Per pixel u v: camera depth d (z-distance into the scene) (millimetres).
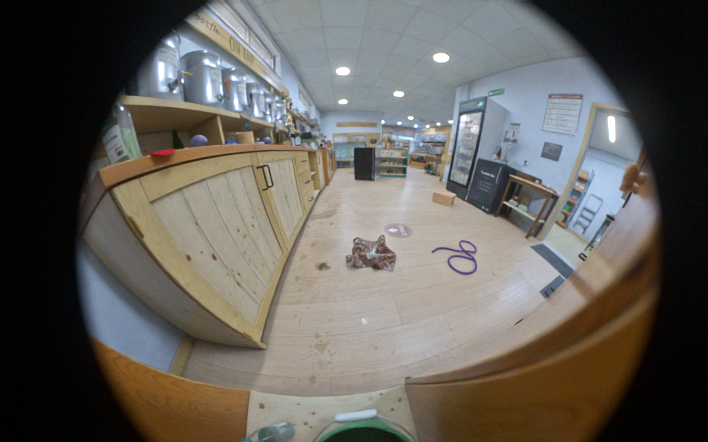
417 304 713
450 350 504
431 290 784
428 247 1122
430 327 605
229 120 477
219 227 322
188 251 204
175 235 166
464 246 1144
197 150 182
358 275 881
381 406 294
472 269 912
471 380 106
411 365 472
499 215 1929
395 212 1679
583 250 1160
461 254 1052
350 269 921
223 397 167
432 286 807
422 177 4255
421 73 1712
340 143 5571
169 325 271
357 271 908
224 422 122
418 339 562
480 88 1419
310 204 1543
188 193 193
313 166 1957
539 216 1096
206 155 218
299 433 204
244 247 454
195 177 203
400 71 1754
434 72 1576
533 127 936
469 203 2262
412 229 1353
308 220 1506
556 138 690
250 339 394
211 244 288
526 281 772
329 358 494
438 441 126
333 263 963
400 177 3898
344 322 634
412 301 730
